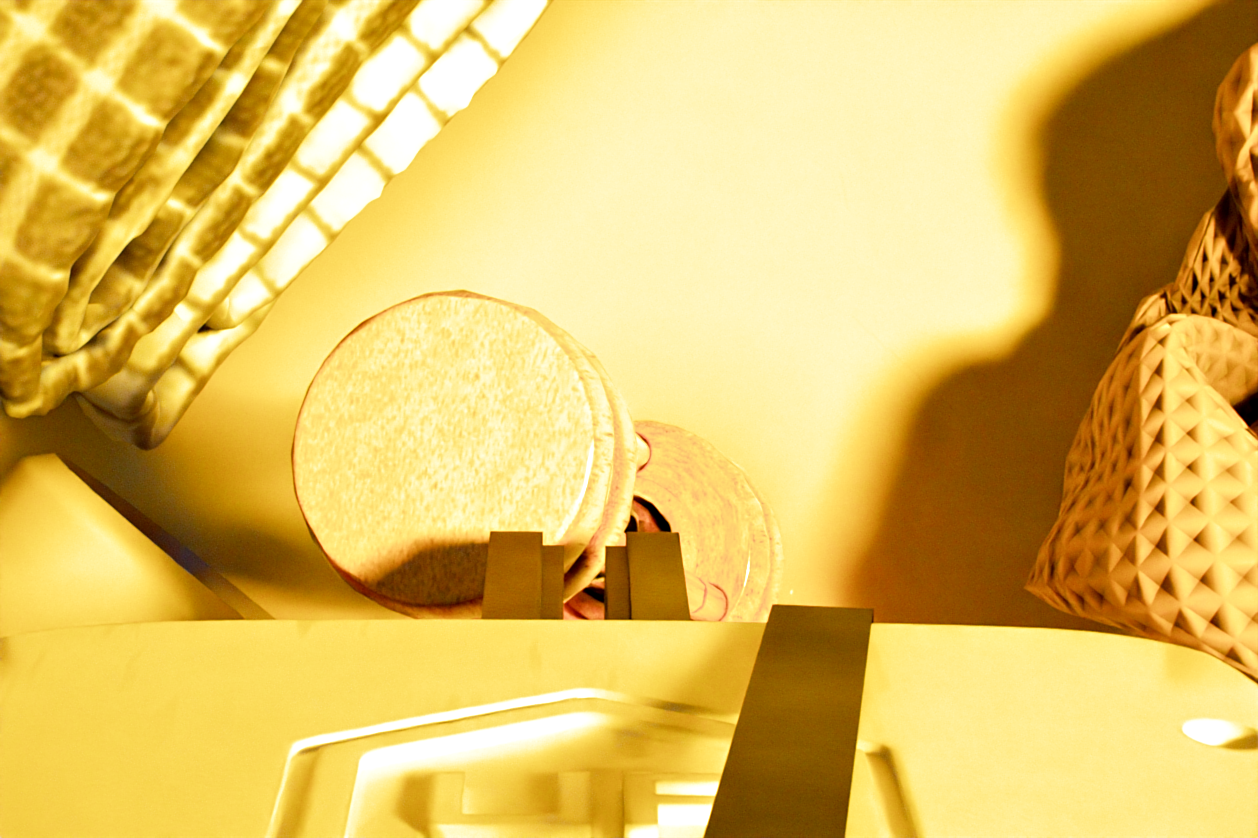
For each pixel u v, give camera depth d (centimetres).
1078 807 18.8
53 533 35.1
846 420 39.1
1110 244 38.7
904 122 39.6
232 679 20.9
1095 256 38.7
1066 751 19.8
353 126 38.6
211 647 21.7
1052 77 39.2
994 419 38.7
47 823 18.4
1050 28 39.4
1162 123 38.8
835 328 39.4
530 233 40.7
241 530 41.0
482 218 40.9
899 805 18.8
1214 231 36.0
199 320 38.8
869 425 39.1
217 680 20.9
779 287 39.7
